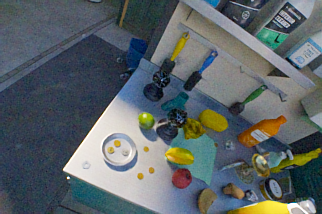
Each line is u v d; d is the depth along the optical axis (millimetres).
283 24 458
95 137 523
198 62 739
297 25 456
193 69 772
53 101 1411
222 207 576
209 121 757
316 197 745
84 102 1550
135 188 486
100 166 478
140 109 676
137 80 770
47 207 980
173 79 828
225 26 468
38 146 1157
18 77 1383
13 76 1367
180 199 527
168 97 798
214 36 640
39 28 1829
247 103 824
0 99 1211
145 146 584
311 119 638
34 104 1317
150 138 616
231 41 635
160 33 689
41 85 1443
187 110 804
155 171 547
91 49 2024
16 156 1057
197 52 707
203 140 731
